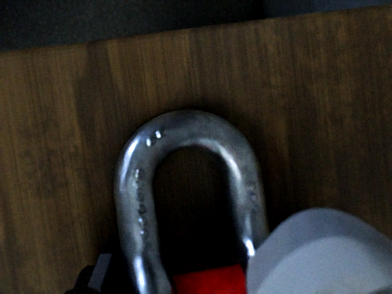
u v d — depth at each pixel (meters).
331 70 0.323
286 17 0.317
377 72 0.330
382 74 0.331
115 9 1.189
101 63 0.295
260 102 0.315
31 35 1.155
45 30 1.161
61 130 0.293
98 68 0.294
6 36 1.145
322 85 0.323
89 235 0.300
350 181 0.332
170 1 1.213
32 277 0.295
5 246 0.291
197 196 0.312
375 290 0.105
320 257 0.107
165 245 0.310
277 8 1.191
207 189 0.313
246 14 1.253
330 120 0.326
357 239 0.109
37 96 0.289
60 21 1.166
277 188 0.322
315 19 0.319
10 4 1.142
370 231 0.118
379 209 0.337
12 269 0.292
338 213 0.121
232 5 1.244
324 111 0.324
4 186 0.288
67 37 1.171
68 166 0.295
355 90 0.328
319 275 0.105
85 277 0.279
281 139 0.320
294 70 0.319
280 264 0.109
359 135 0.331
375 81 0.330
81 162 0.296
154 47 0.300
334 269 0.105
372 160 0.334
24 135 0.289
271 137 0.319
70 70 0.291
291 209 0.325
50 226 0.295
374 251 0.108
